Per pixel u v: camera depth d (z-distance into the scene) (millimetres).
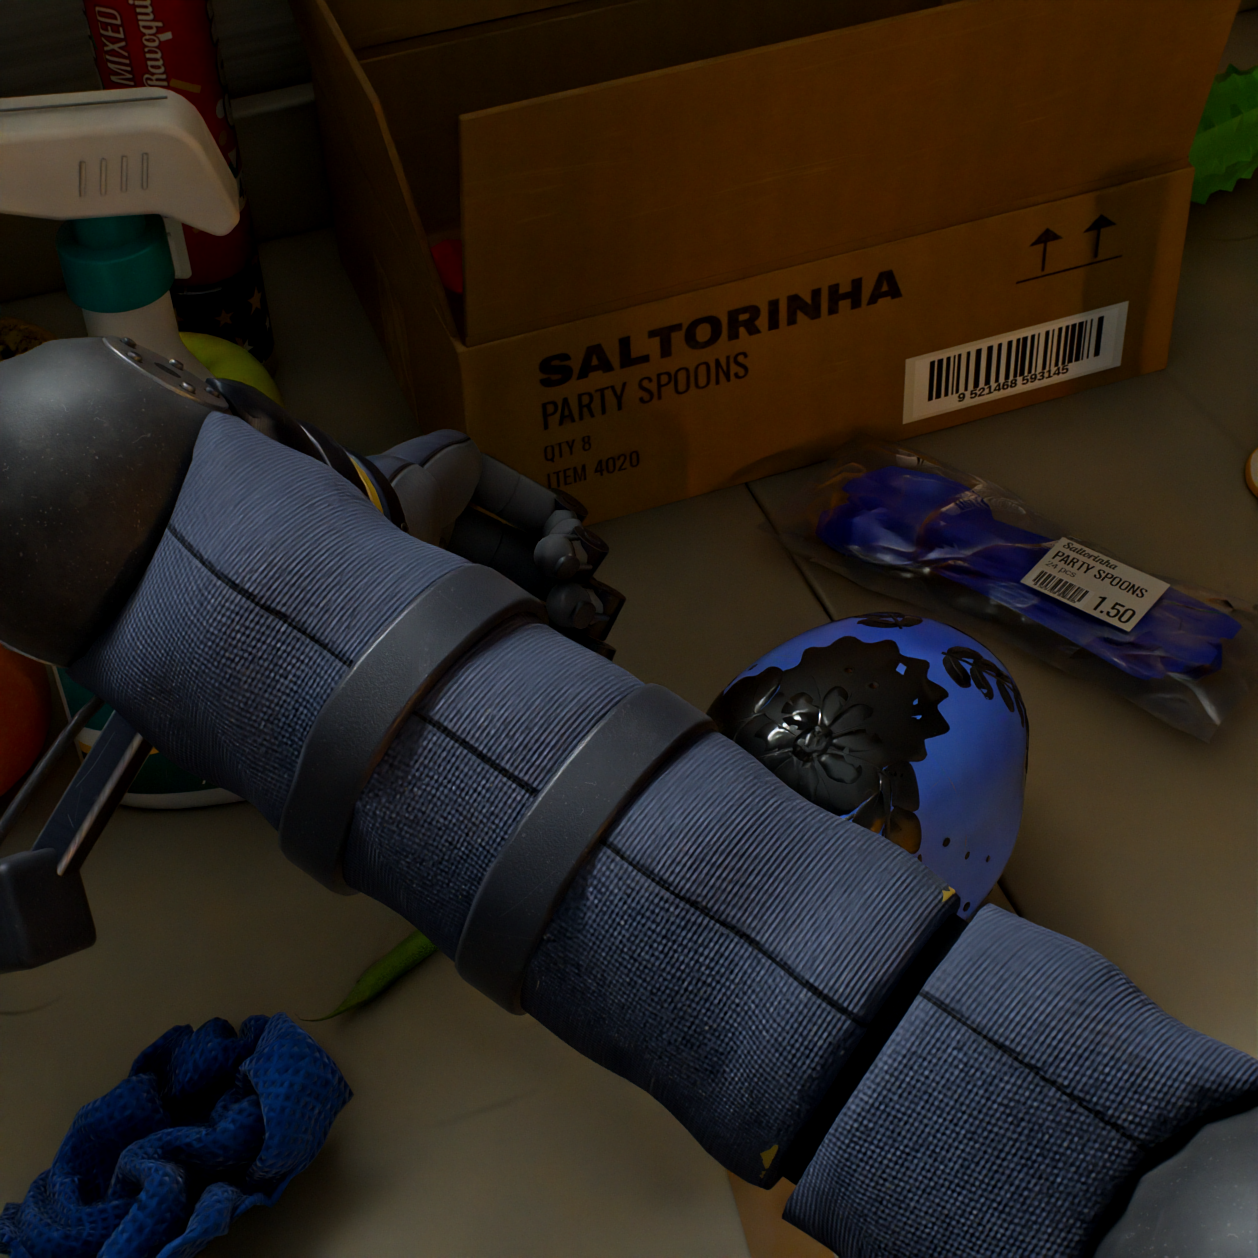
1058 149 875
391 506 567
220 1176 688
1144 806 800
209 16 888
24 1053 745
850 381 922
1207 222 1060
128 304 685
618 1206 693
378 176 875
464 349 846
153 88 666
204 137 668
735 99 790
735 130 802
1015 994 425
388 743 452
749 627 876
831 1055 426
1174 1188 406
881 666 696
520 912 444
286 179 1064
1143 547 899
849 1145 421
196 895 790
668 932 436
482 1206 695
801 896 439
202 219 675
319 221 1085
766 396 911
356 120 868
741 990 434
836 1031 426
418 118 1032
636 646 871
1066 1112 418
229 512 473
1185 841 788
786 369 906
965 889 703
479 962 457
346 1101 693
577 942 443
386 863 457
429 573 471
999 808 701
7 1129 723
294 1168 683
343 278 1059
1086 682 846
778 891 439
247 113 1037
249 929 778
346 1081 693
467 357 848
